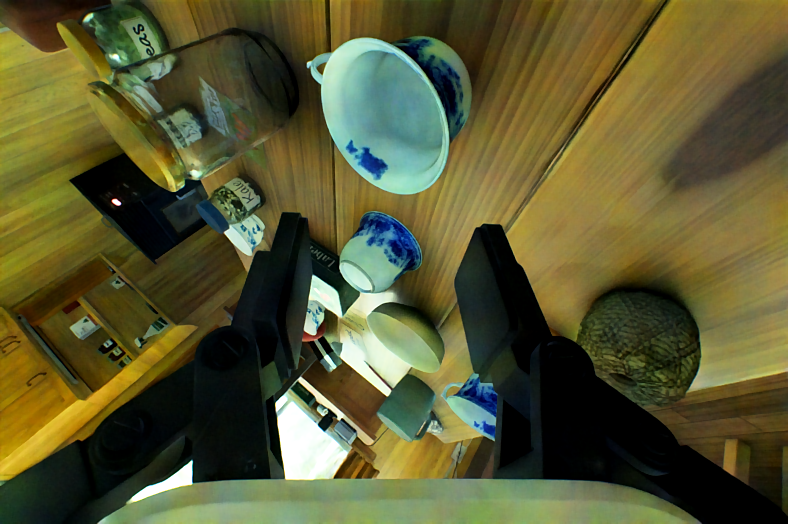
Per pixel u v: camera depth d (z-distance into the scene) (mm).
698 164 158
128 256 3174
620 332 198
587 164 189
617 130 170
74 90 2165
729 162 151
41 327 2730
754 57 126
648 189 179
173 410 64
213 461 55
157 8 355
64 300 2685
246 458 55
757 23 121
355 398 2076
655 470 65
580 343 216
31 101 2030
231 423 59
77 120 2267
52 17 1302
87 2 1373
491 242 96
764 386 1000
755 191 152
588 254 228
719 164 154
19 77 1932
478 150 227
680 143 157
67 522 54
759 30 122
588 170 191
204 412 60
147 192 2232
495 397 382
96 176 2271
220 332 71
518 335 78
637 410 72
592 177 192
